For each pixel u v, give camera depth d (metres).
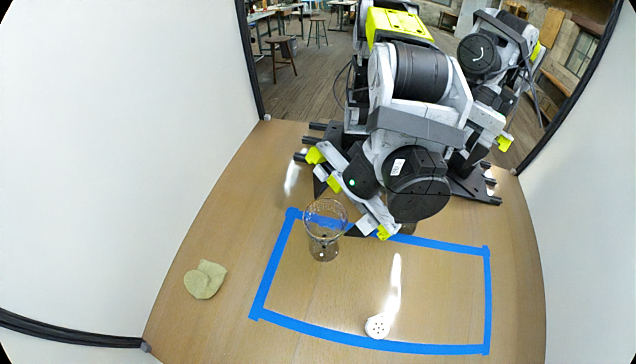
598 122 0.187
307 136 0.620
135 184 0.281
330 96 2.129
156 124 0.303
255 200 0.507
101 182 0.208
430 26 6.400
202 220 0.469
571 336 0.151
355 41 0.285
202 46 0.349
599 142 0.191
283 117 1.895
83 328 0.139
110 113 0.201
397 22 0.174
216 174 0.536
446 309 0.335
